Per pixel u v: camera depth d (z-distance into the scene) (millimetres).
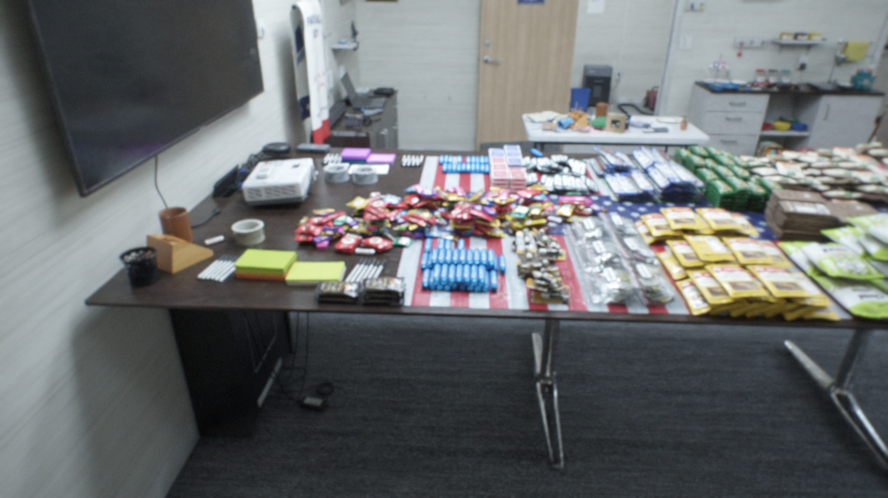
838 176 2260
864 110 5076
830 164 2313
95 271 1681
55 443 1535
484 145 5548
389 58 5461
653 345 2957
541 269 1694
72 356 1592
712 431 2409
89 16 1508
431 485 2145
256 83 2696
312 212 2149
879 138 2631
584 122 4039
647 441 2355
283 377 2702
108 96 1597
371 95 4837
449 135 5768
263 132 3021
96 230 1681
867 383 2699
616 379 2709
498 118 5453
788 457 2284
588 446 2327
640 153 2609
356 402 2551
